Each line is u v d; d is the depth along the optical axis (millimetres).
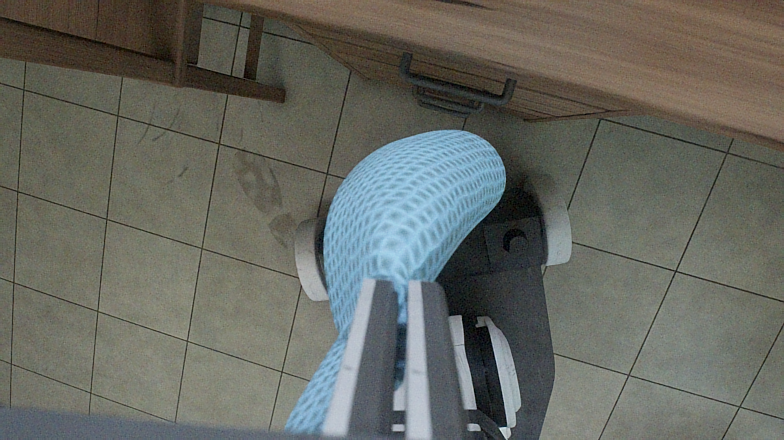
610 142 940
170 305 1175
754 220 932
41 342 1264
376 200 150
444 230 143
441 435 54
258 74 1013
